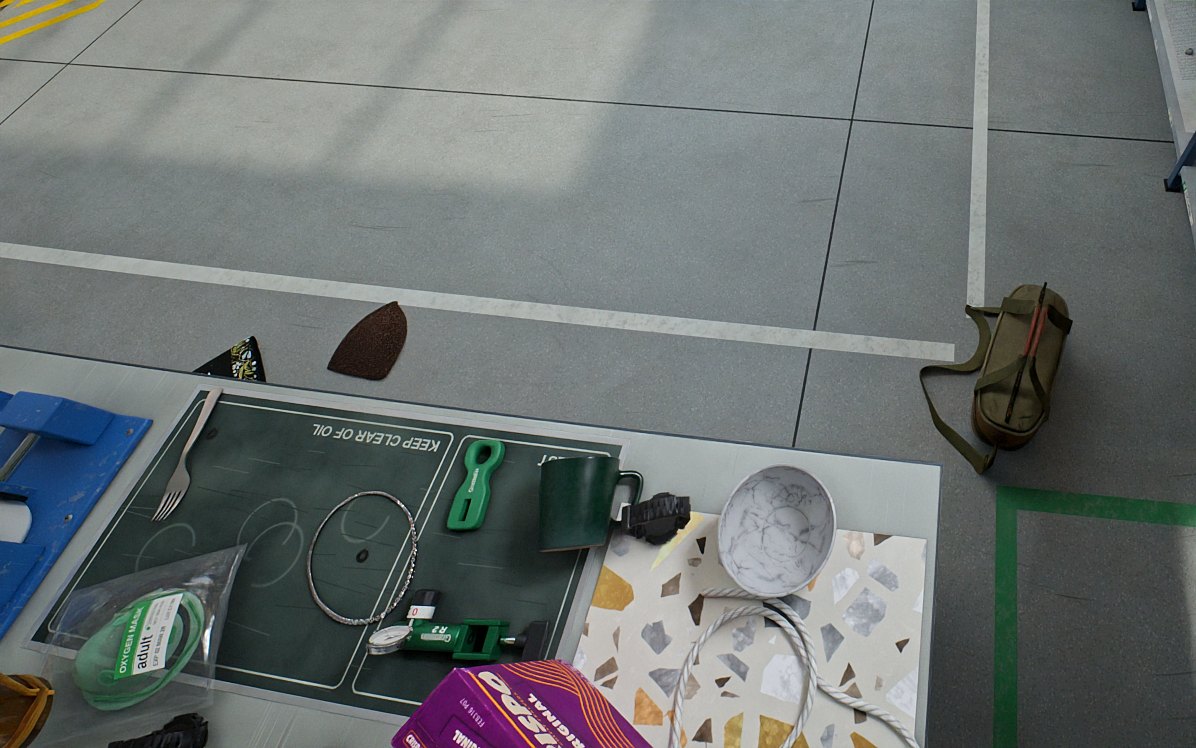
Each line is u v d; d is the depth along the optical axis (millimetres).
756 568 727
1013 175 2161
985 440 1557
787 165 2201
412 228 2071
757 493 768
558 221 2080
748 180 2166
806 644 692
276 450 829
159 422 851
